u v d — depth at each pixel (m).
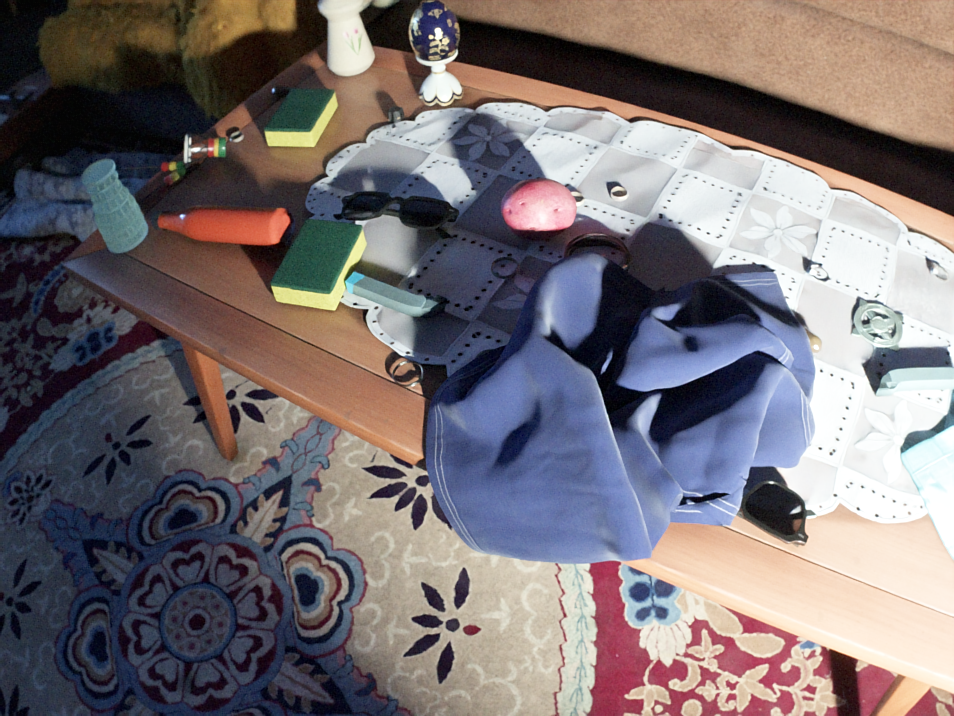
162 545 1.154
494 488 0.636
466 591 1.102
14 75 2.422
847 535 0.596
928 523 0.594
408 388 0.715
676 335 0.665
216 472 1.243
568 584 1.103
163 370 1.391
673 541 0.605
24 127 1.759
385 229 0.849
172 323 0.781
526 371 0.635
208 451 1.271
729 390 0.642
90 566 1.124
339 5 0.985
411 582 1.114
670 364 0.646
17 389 1.376
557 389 0.616
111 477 1.238
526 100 1.012
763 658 1.007
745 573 0.582
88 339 1.454
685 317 0.689
